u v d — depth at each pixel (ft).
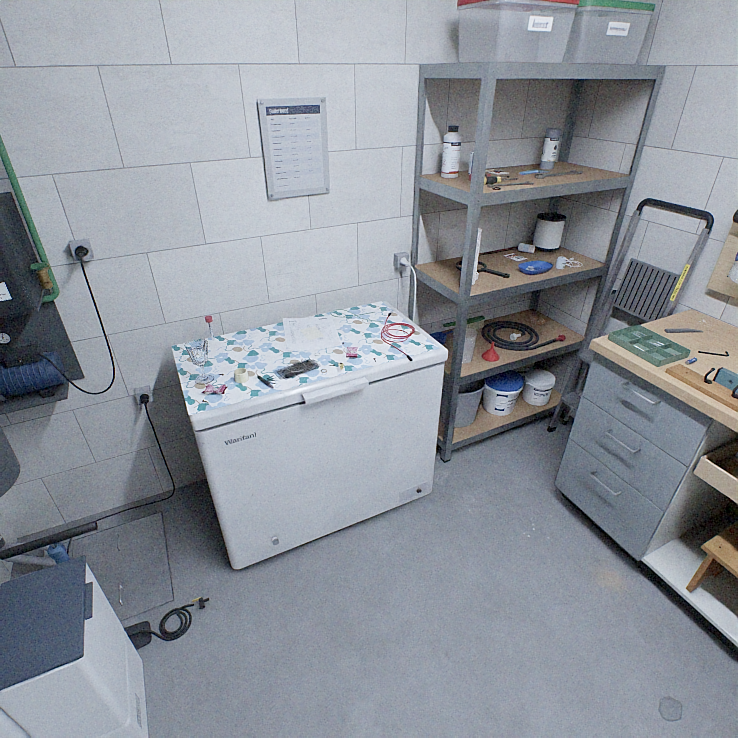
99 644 3.997
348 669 5.271
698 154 5.944
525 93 6.889
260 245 6.258
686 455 5.067
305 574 6.292
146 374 6.435
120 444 6.781
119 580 6.219
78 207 5.126
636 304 7.075
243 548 6.039
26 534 6.813
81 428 6.397
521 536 6.786
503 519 7.050
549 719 4.830
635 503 5.854
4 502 6.419
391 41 5.714
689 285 6.466
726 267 5.862
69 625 3.702
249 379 5.341
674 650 5.397
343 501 6.468
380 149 6.336
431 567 6.371
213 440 4.994
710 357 5.386
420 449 6.658
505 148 7.210
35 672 3.401
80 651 3.532
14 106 4.474
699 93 5.753
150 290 5.910
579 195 7.739
